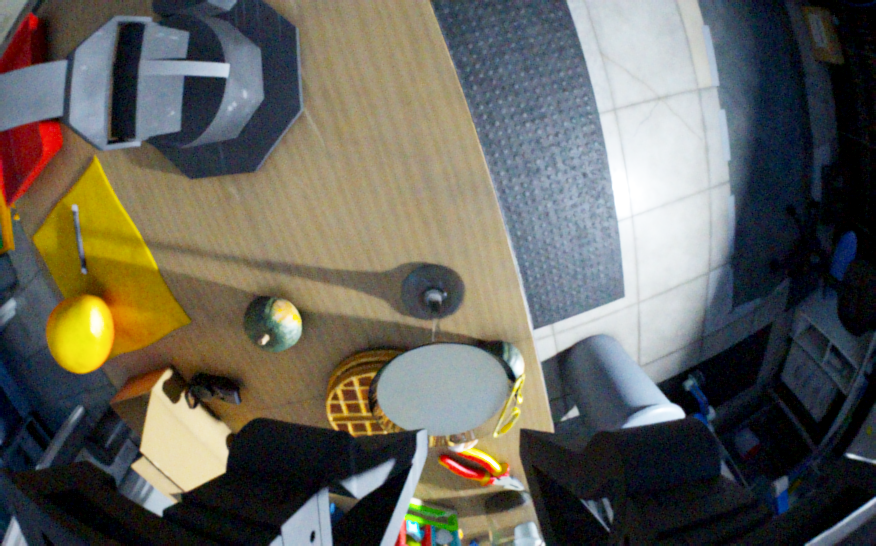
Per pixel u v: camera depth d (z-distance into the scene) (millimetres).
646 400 1113
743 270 1436
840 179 1068
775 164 1186
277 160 350
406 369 256
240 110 286
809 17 712
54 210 354
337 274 407
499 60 1073
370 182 363
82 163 332
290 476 51
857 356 904
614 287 1451
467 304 427
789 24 832
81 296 364
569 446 72
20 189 287
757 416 1729
